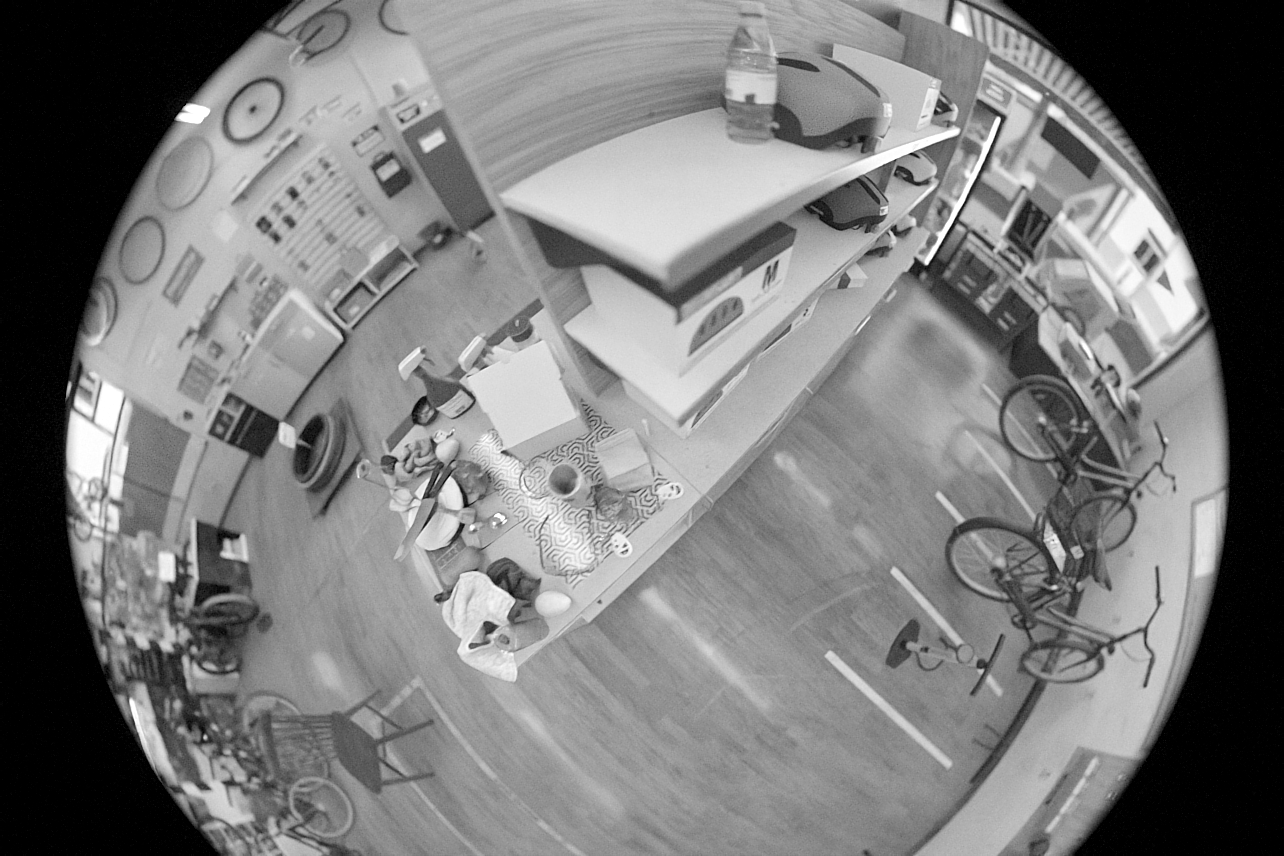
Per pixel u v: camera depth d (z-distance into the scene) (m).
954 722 1.003
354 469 1.988
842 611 1.367
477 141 0.247
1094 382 1.026
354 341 2.525
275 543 1.904
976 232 1.522
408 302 2.540
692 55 0.271
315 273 2.003
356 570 1.723
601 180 0.299
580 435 0.833
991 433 1.508
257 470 2.269
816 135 0.278
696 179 0.280
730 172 0.282
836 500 1.545
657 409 0.775
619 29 0.193
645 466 0.782
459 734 1.331
